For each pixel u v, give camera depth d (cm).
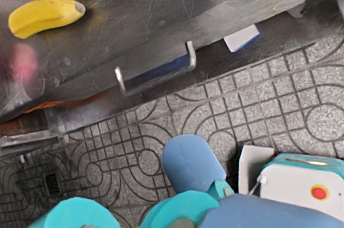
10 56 49.0
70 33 40.8
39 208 199.3
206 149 9.6
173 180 9.5
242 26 41.8
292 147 109.4
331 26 82.6
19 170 207.8
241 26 41.6
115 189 159.9
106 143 160.1
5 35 49.2
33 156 197.2
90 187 170.3
